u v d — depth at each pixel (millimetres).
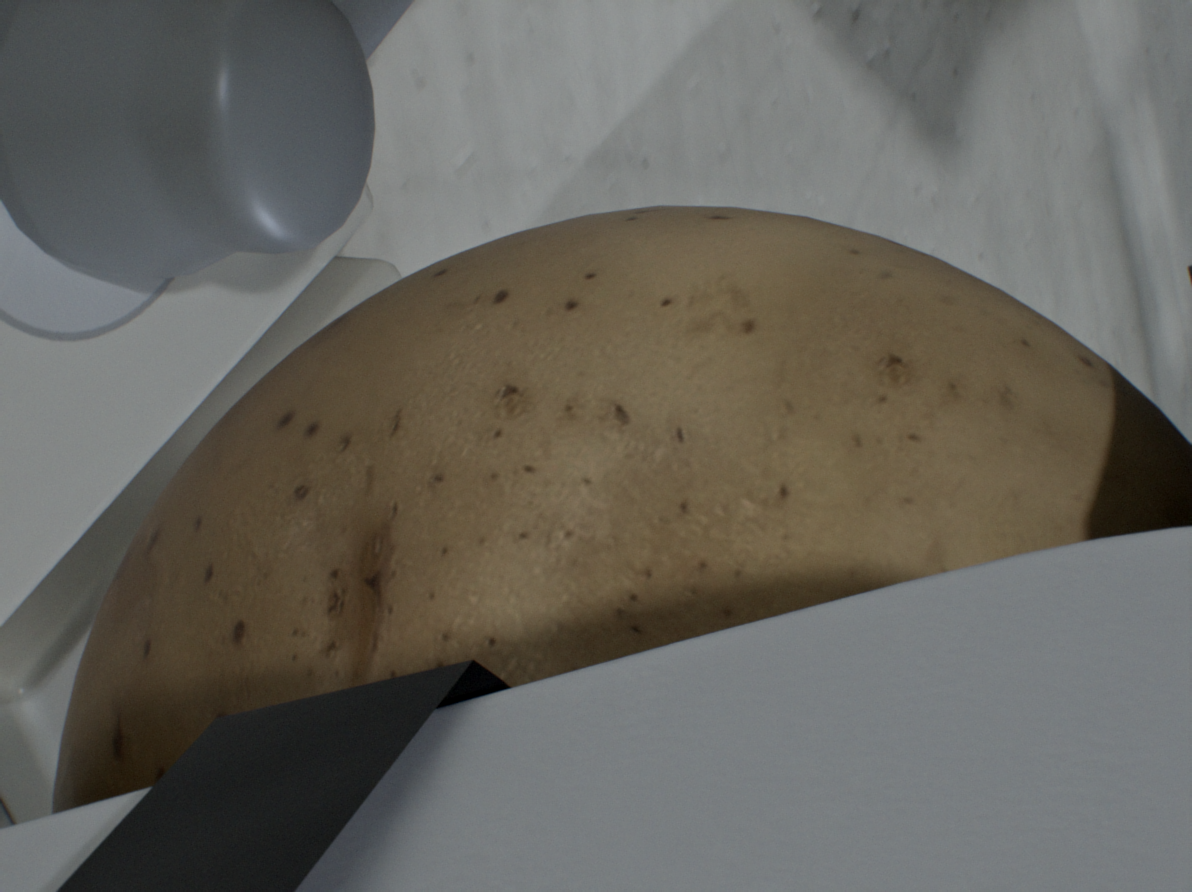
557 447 152
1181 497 154
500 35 418
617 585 148
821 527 146
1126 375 624
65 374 328
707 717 94
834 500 147
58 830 105
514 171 424
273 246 310
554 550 149
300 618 157
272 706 106
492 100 418
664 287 157
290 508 160
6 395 321
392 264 380
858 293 156
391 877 91
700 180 468
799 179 495
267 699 157
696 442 150
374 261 380
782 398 150
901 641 95
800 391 150
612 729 96
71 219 312
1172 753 82
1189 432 658
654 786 91
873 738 89
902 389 150
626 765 93
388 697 103
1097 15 595
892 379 151
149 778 165
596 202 443
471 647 150
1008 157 564
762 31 481
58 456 329
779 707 93
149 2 306
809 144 497
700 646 100
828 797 86
